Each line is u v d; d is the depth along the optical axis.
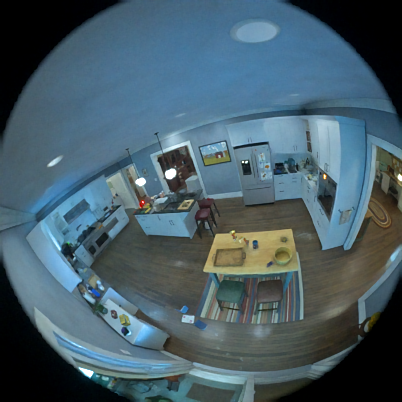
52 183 1.050
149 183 5.802
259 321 1.356
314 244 2.116
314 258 1.862
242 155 3.374
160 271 2.858
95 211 4.428
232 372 0.656
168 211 3.360
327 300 1.045
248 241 1.746
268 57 0.360
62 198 3.047
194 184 5.162
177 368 0.609
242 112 3.340
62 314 0.287
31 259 0.373
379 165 1.769
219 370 0.732
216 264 1.621
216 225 3.695
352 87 0.318
